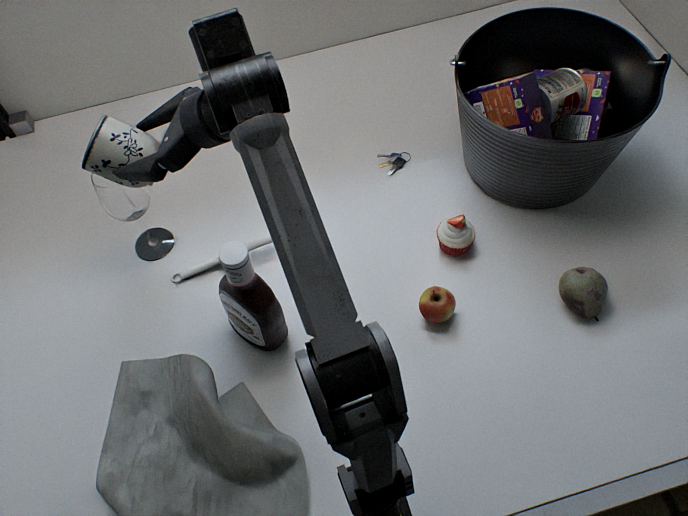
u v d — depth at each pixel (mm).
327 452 890
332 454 888
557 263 1033
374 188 1155
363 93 1300
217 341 1004
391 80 1315
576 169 959
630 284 1000
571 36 1079
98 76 1289
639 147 1158
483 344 963
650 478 838
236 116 522
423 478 859
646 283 999
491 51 1094
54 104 1316
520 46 1108
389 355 510
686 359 923
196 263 1093
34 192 1220
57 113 1338
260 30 1306
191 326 1023
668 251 1028
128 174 694
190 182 1201
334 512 844
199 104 631
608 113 1063
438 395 924
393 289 1031
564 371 928
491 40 1079
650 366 922
